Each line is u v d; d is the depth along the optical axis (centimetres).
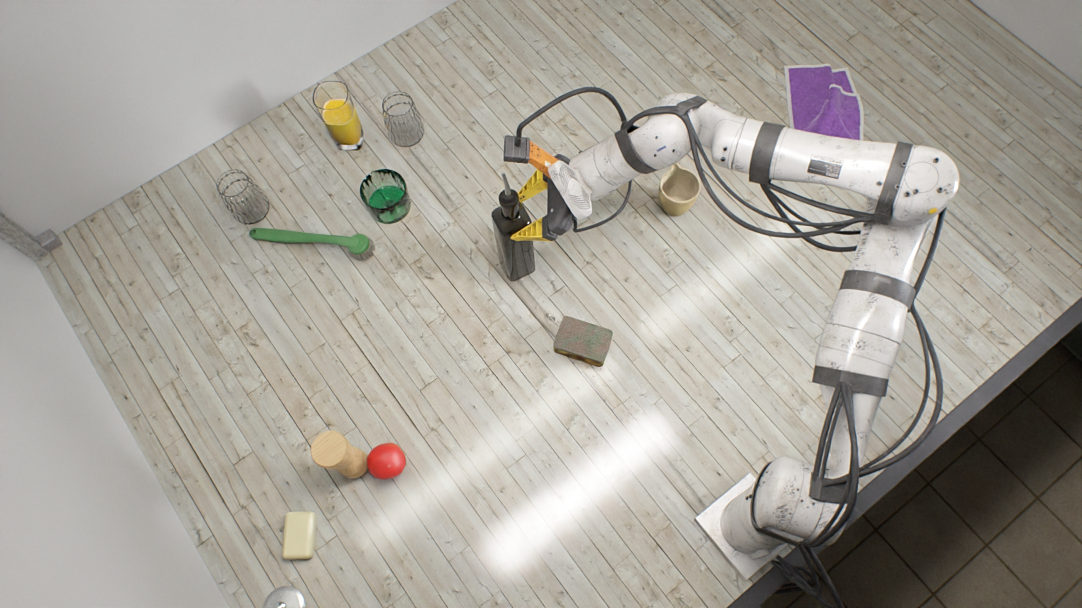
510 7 167.9
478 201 149.6
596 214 148.0
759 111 156.3
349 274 144.1
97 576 91.1
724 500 125.4
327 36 153.4
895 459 90.9
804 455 129.7
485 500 127.9
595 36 164.4
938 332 137.6
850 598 195.9
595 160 109.3
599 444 131.1
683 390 134.4
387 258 145.2
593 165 109.7
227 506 128.3
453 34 165.3
